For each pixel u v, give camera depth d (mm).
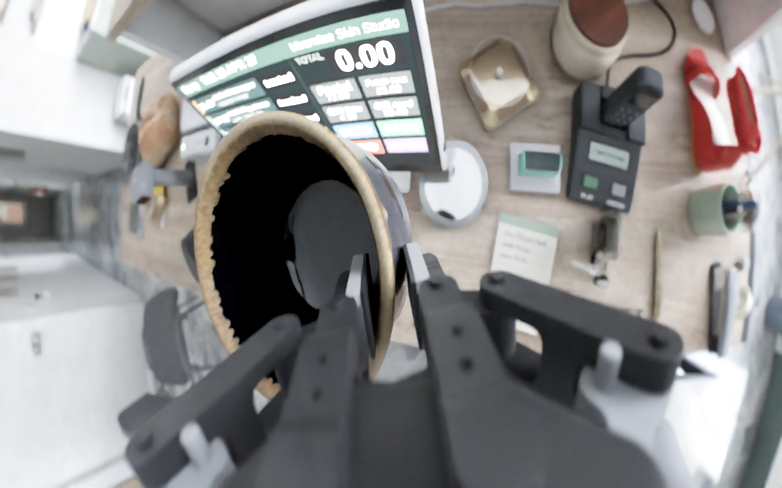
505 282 78
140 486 1594
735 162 217
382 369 1295
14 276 1392
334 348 59
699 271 315
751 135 173
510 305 70
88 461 1229
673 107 335
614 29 280
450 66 480
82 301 1600
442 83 485
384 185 130
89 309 1509
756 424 508
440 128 343
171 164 758
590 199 384
